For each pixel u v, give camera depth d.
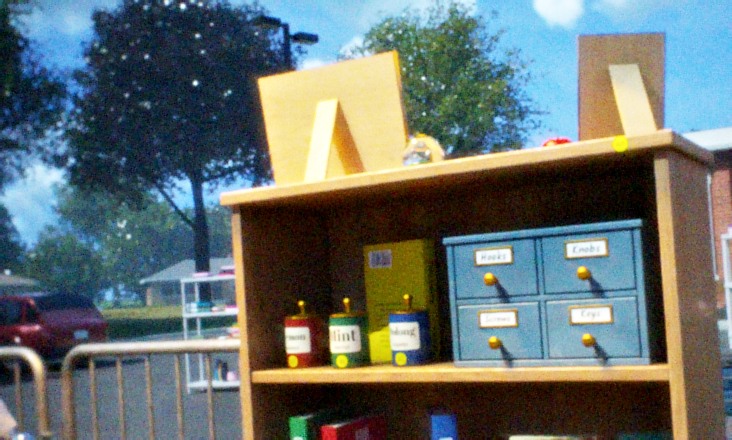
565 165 1.259
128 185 33.395
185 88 35.471
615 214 1.441
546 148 1.207
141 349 2.492
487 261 1.289
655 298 1.225
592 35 1.257
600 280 1.206
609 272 1.200
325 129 1.538
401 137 1.516
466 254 1.307
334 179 1.381
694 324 1.213
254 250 1.523
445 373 1.308
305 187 1.409
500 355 1.281
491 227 1.551
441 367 1.349
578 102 1.279
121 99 34.851
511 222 1.532
